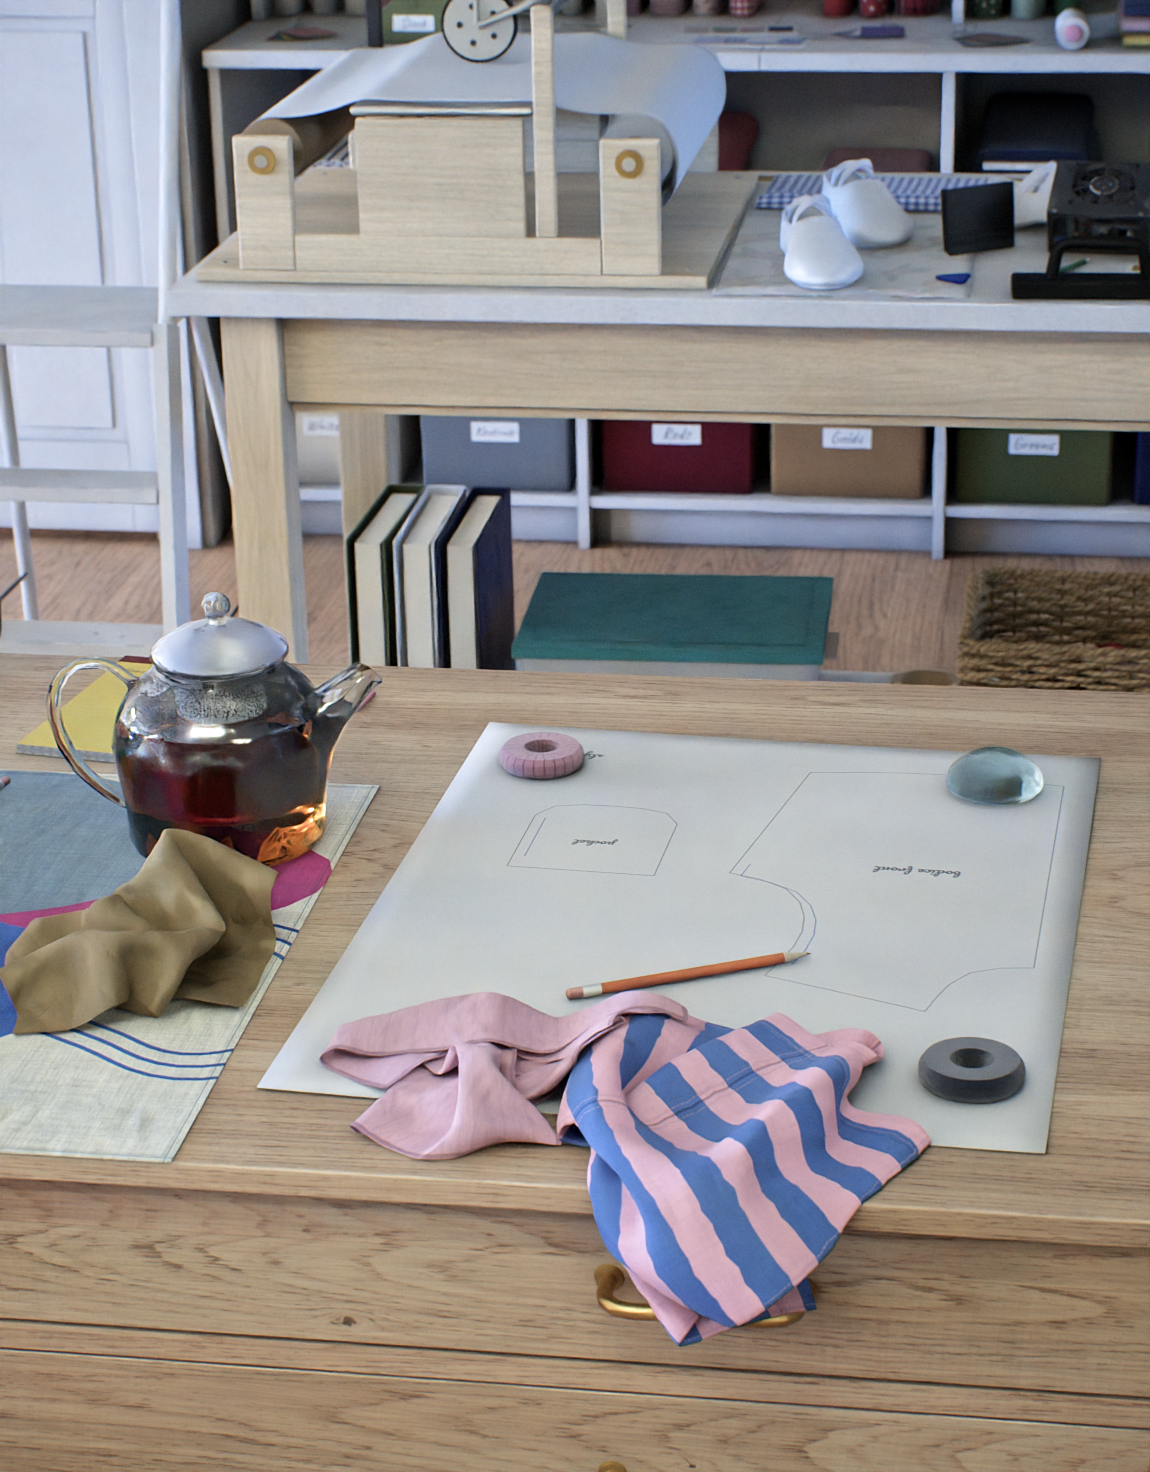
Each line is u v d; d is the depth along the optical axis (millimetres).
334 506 5747
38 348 5640
